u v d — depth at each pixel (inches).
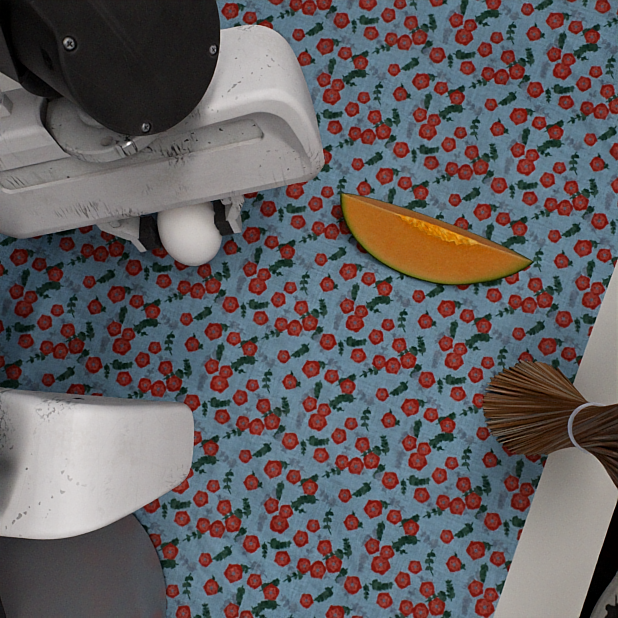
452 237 15.78
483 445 17.21
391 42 18.12
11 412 7.61
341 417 17.32
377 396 17.35
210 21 6.68
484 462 17.17
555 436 14.45
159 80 6.64
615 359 17.38
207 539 17.11
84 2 5.47
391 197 17.78
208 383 17.44
